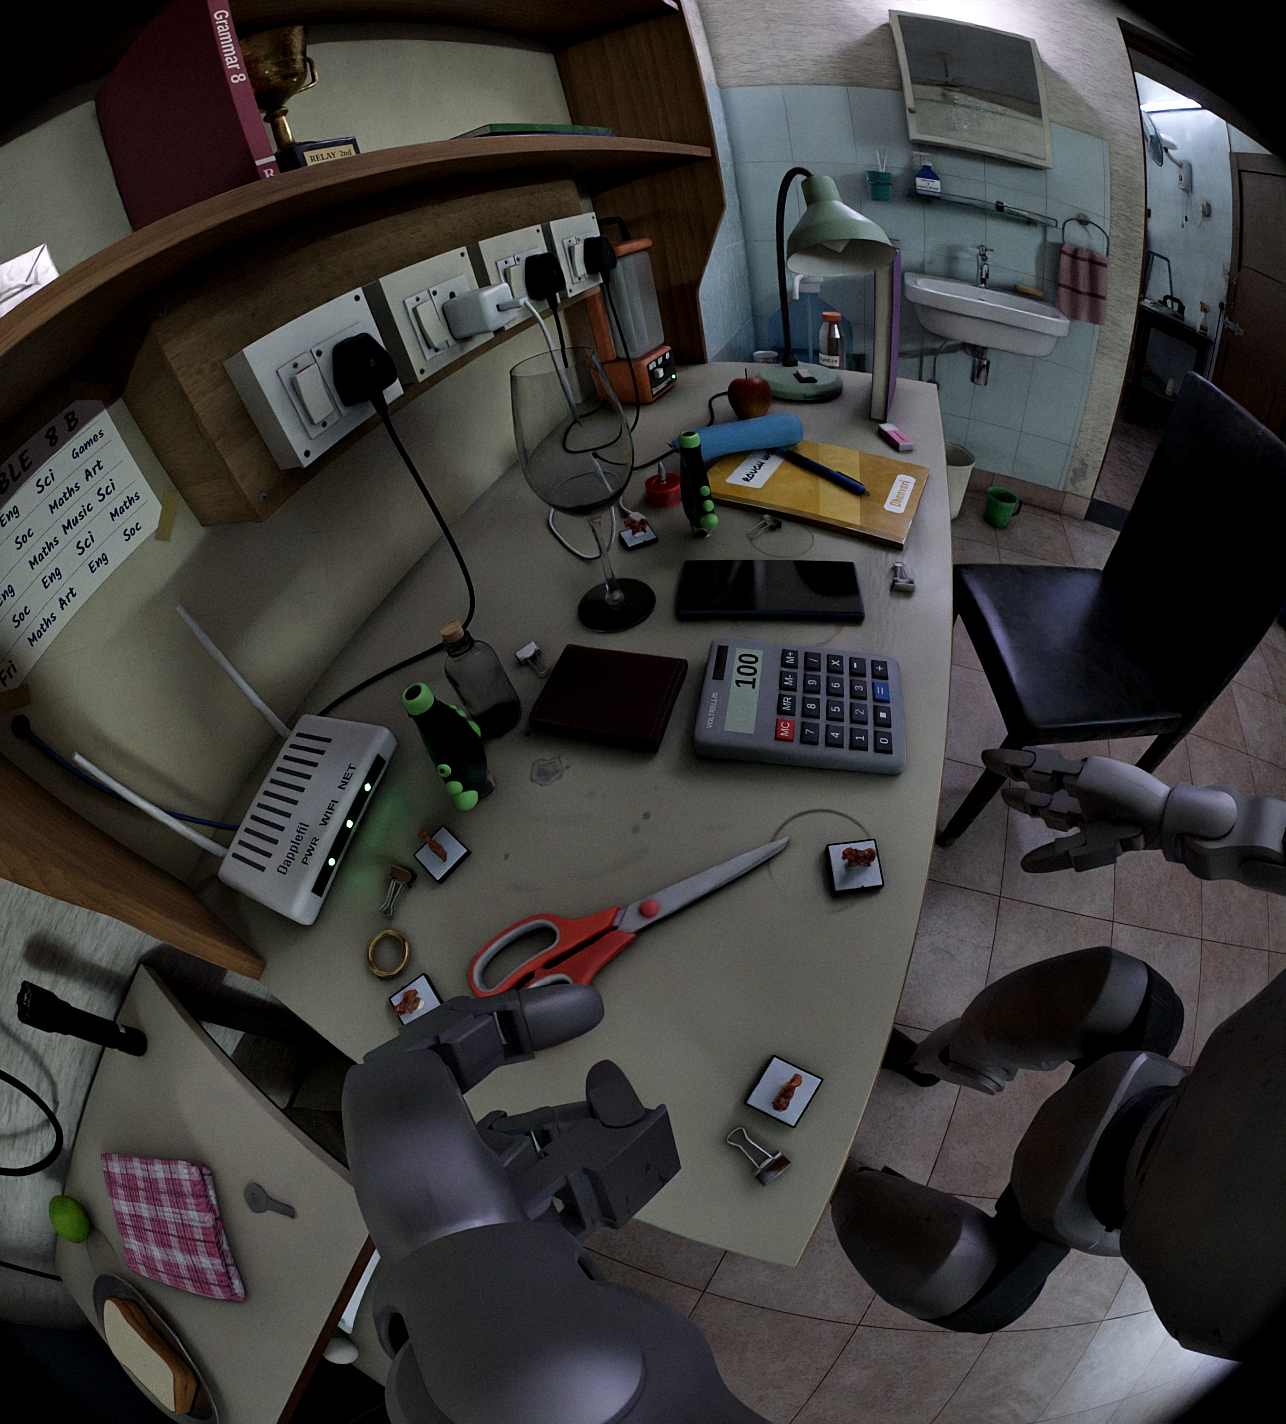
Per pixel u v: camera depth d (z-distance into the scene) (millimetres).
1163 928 776
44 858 162
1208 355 1320
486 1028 175
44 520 215
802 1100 240
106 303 119
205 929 301
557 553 553
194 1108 270
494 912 341
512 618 504
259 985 507
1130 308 841
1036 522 1571
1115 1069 202
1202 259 944
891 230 1085
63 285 76
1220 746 948
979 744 1147
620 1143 127
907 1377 387
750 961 296
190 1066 291
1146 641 701
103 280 92
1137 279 742
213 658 395
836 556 480
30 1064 218
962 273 1095
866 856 298
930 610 423
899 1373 400
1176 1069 174
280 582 442
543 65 377
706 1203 219
